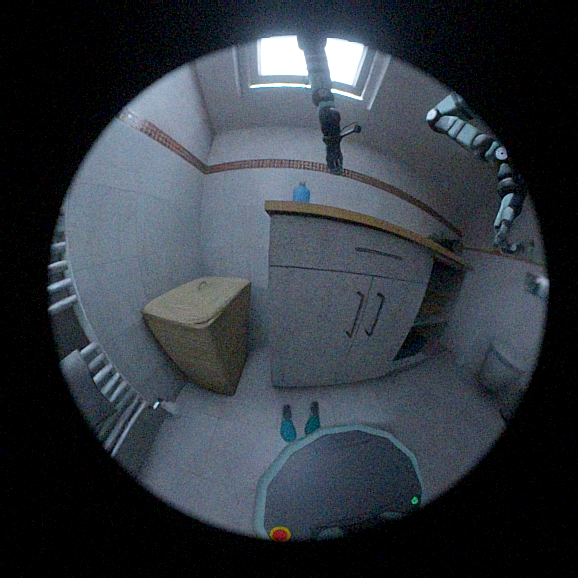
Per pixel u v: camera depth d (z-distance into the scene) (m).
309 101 0.274
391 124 0.293
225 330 0.424
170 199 0.348
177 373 0.444
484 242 0.469
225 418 0.391
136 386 0.187
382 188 0.596
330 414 0.479
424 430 0.255
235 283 0.610
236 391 0.552
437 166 0.397
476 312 0.544
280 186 0.594
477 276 0.549
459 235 0.682
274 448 0.305
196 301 0.379
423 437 0.223
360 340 0.468
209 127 0.329
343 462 0.162
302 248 0.342
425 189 0.572
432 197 0.590
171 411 0.231
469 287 0.645
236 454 0.245
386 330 0.463
